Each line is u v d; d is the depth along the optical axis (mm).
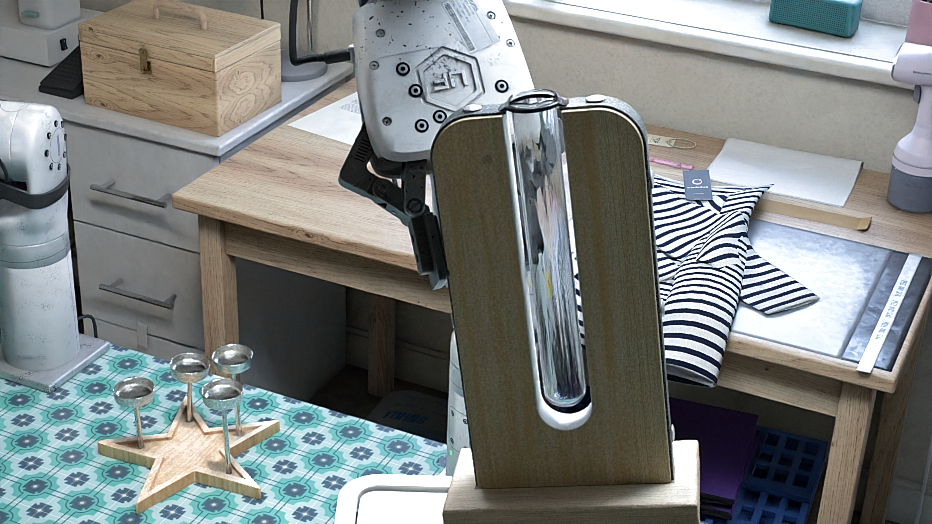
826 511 2228
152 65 2726
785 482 2610
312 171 2586
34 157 1691
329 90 3058
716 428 2678
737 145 2736
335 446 1729
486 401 887
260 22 2814
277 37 2819
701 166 2666
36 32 2973
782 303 2217
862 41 2721
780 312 2206
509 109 813
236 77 2728
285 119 2920
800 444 2713
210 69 2667
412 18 874
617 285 846
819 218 2494
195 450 1691
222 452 1683
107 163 2834
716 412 2724
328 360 3347
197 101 2711
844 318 2197
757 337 2139
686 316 2140
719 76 2780
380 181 869
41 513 1600
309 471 1684
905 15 2798
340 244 2375
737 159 2696
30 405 1780
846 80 2679
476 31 878
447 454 1613
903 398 2775
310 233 2392
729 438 2651
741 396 3046
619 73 2865
